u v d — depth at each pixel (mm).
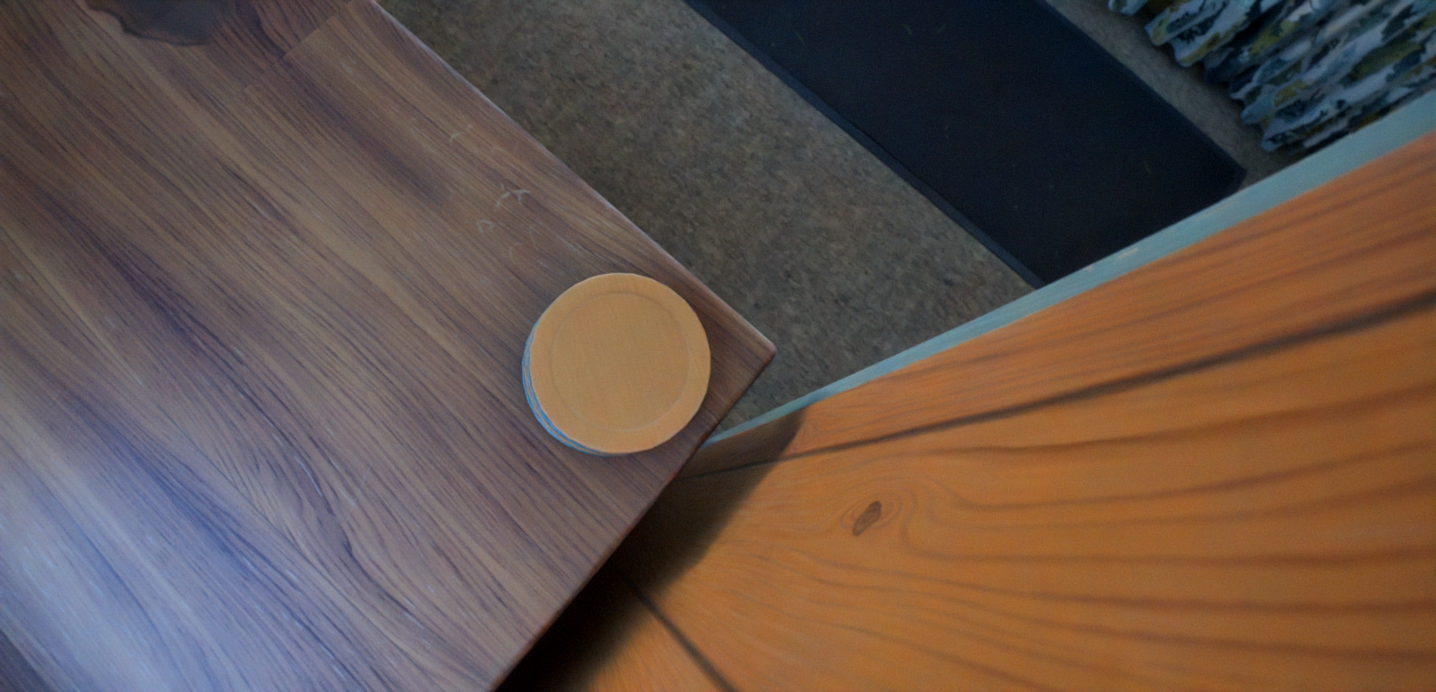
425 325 413
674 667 267
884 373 346
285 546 374
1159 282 165
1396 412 81
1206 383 122
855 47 1553
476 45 1467
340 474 387
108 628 353
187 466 379
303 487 383
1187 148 1580
